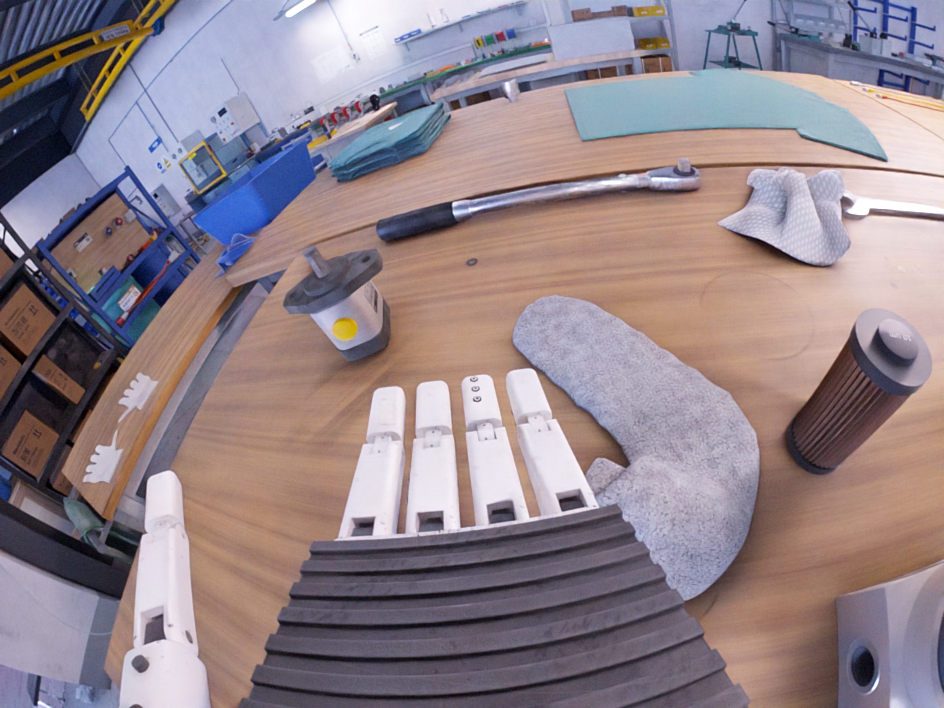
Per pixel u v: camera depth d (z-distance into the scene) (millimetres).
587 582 56
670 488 154
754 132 439
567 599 52
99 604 952
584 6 2899
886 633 61
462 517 224
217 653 190
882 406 98
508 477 106
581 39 1592
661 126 518
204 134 4625
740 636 122
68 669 623
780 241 258
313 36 3453
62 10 1513
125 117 4086
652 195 389
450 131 869
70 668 636
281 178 1067
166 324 887
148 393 631
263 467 307
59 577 833
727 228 312
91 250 1800
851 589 105
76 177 4730
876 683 52
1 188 2935
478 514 95
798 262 255
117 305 2619
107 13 2309
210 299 831
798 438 163
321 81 4002
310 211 795
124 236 2080
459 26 3328
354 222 623
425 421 138
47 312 1312
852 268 225
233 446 341
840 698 69
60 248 1537
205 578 241
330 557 70
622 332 266
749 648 115
